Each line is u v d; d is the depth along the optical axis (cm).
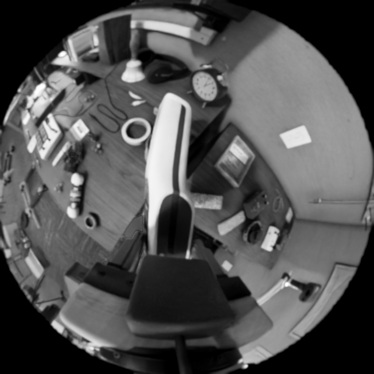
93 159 32.9
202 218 36.6
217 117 45.6
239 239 40.7
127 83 22.9
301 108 16.8
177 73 24.1
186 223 12.2
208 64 15.9
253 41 8.3
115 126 35.2
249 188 42.6
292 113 20.8
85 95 30.0
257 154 45.1
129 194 36.4
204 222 36.7
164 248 11.2
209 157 38.0
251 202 38.2
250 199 39.7
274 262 49.9
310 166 28.3
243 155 41.6
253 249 43.2
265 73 16.3
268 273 52.9
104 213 33.6
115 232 34.3
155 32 13.9
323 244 28.4
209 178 37.7
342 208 18.0
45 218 69.4
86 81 26.8
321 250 27.6
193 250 12.5
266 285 46.8
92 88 30.8
